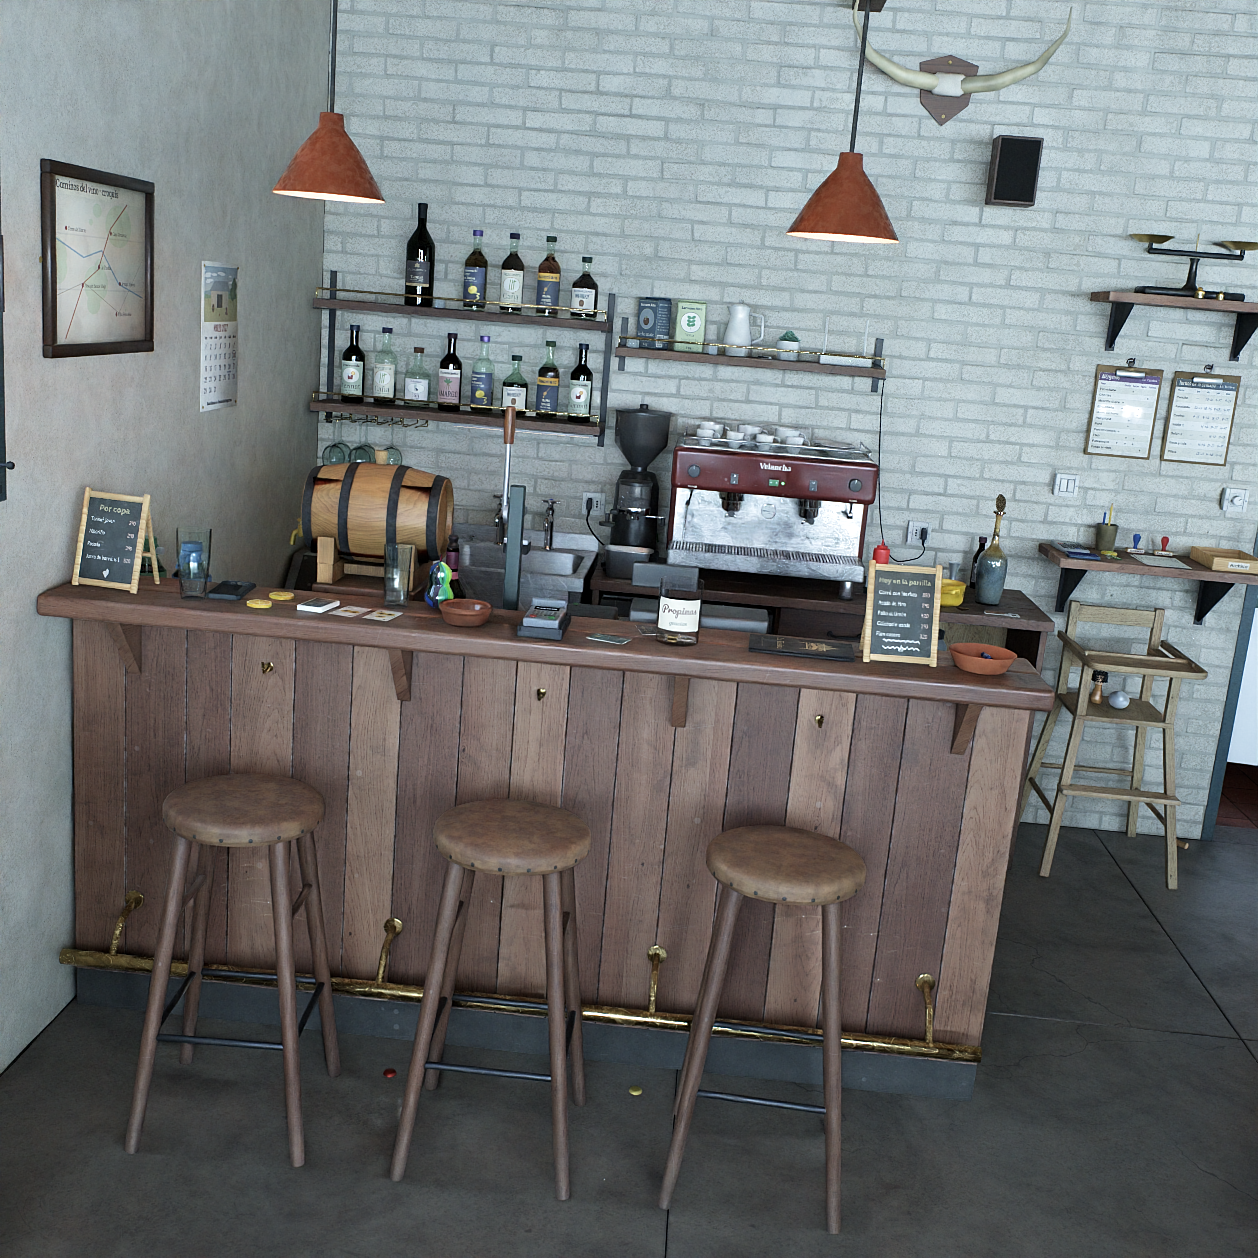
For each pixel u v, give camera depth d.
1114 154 4.791
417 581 3.463
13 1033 3.198
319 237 4.985
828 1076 2.802
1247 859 5.136
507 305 4.891
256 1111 3.091
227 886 3.374
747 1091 3.332
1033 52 4.736
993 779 3.182
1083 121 4.771
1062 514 5.067
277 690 3.253
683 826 3.258
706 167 4.889
